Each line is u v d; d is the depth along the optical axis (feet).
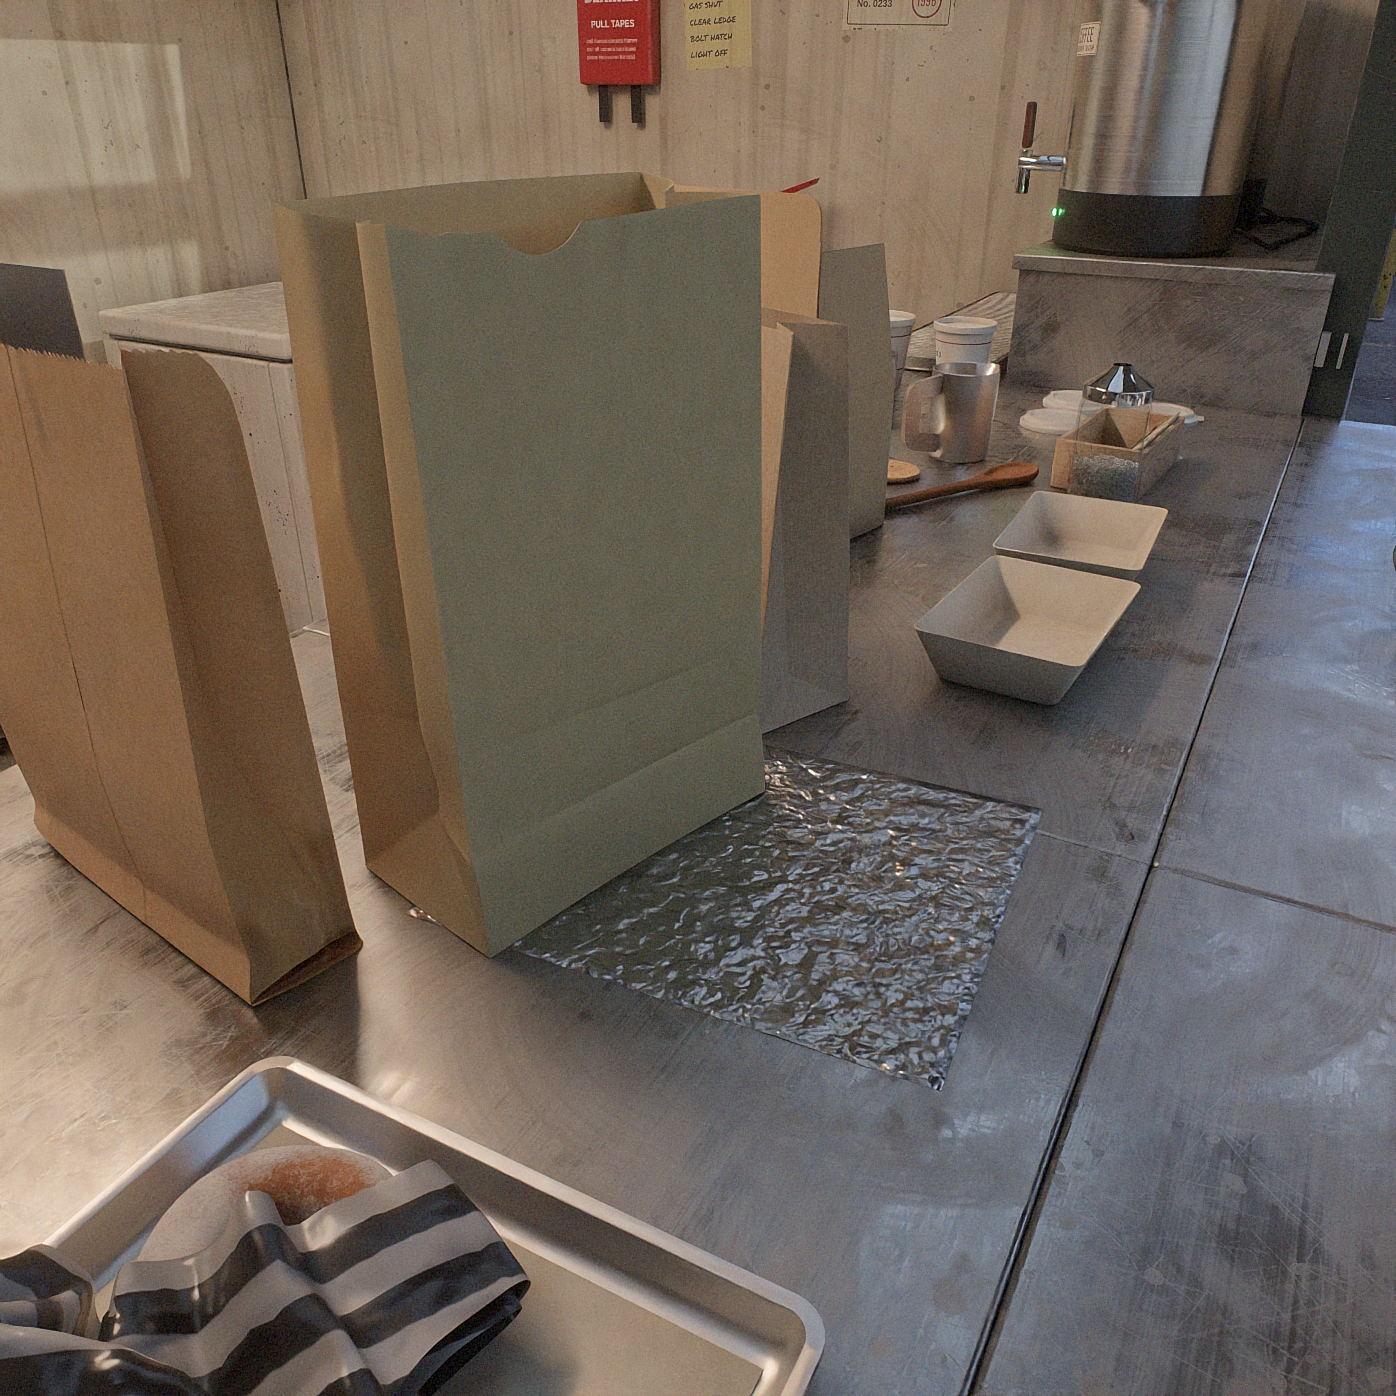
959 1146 1.449
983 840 2.042
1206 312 4.764
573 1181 1.400
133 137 8.225
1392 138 4.270
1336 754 2.316
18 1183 1.393
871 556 3.291
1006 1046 1.602
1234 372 4.807
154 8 8.142
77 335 6.233
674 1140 1.455
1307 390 4.746
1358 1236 1.338
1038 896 1.901
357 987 1.701
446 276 1.344
